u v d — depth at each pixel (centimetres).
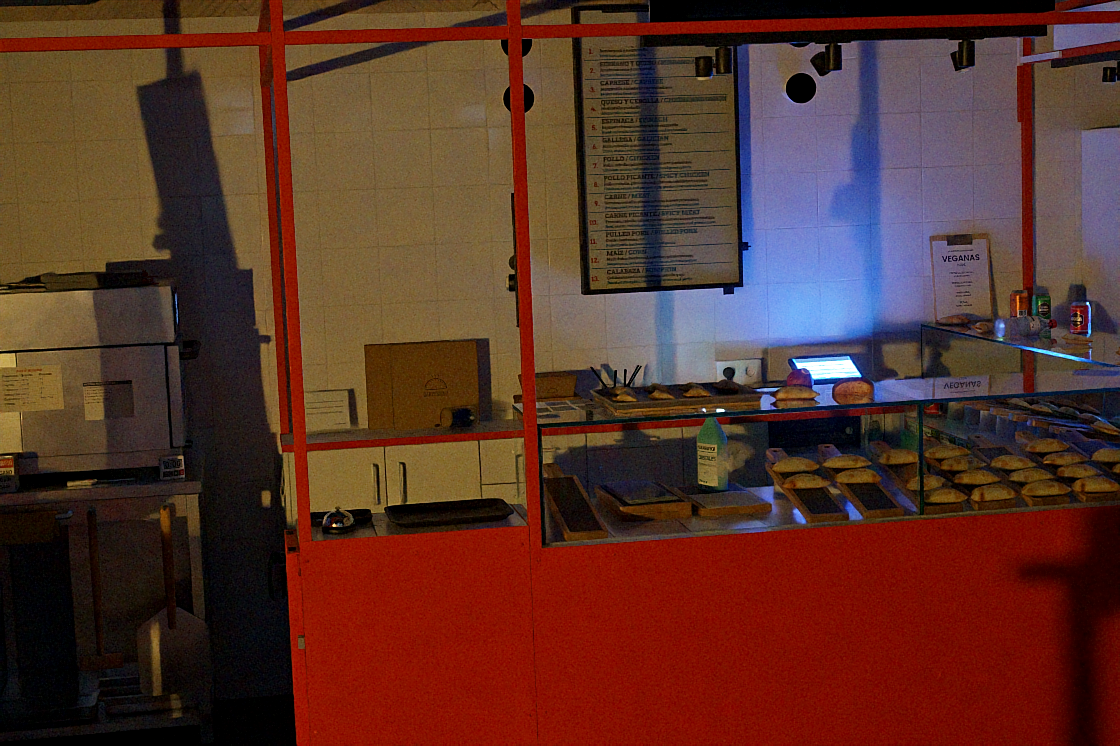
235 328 616.1
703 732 451.6
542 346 635.6
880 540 454.4
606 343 639.6
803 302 650.9
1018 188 660.7
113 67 599.8
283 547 627.1
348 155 616.6
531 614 440.4
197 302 612.9
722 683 451.1
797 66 641.1
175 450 567.8
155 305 558.7
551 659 442.5
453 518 439.7
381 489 602.0
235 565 624.8
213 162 608.9
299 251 617.1
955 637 460.9
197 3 601.7
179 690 555.7
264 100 606.7
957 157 655.3
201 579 555.7
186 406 601.2
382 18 613.7
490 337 632.0
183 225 609.4
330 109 613.9
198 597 556.2
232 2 604.0
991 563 460.4
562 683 443.7
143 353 559.6
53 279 555.8
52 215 601.5
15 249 600.5
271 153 609.0
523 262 431.0
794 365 639.3
